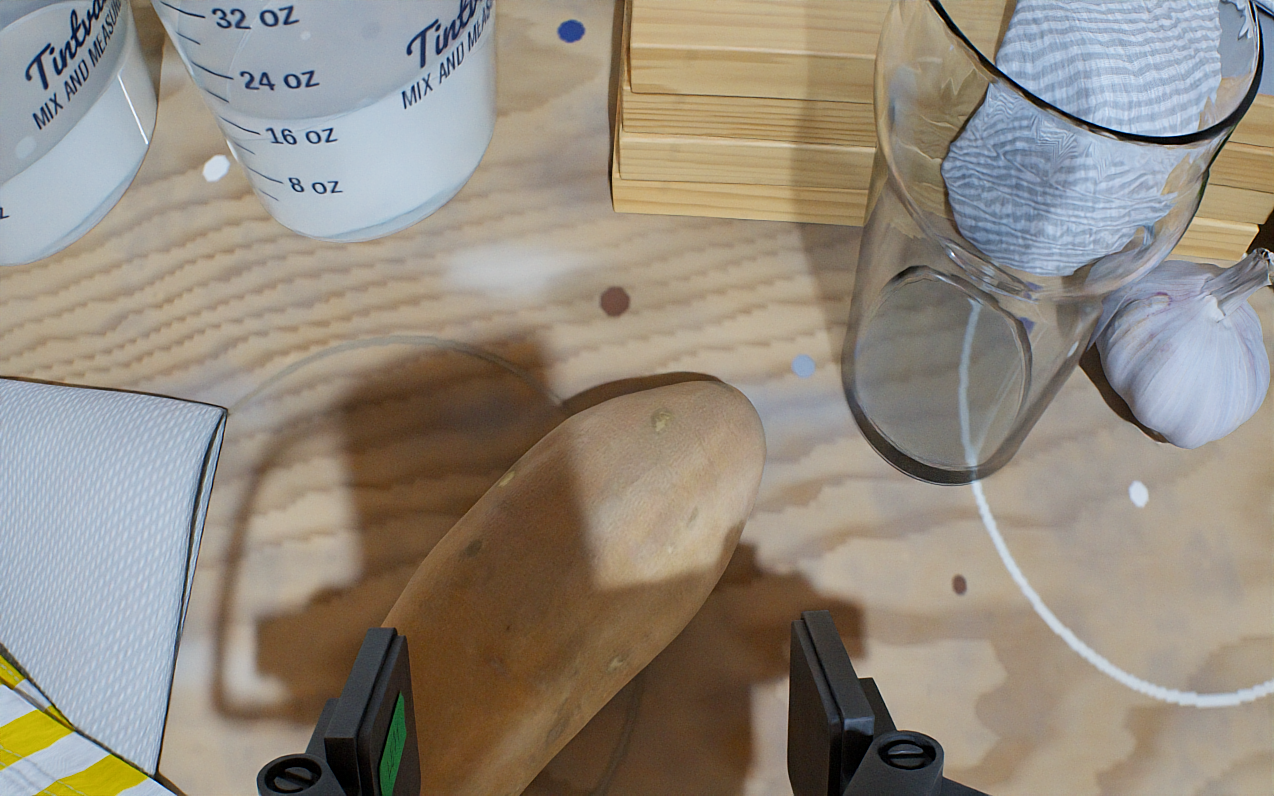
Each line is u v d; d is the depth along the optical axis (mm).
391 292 345
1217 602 300
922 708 288
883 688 291
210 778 277
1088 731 284
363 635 296
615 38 393
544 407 327
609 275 348
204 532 308
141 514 296
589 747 284
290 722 285
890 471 319
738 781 280
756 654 295
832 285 347
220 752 280
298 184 323
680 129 324
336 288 345
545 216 358
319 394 329
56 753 265
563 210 359
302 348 336
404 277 347
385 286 346
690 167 335
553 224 356
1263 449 322
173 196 363
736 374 332
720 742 284
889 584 304
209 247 353
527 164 367
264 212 359
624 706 288
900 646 296
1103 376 333
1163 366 291
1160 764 279
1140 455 321
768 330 339
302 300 343
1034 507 314
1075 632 297
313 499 314
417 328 339
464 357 335
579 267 349
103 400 314
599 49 391
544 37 393
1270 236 360
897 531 311
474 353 335
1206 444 323
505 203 360
